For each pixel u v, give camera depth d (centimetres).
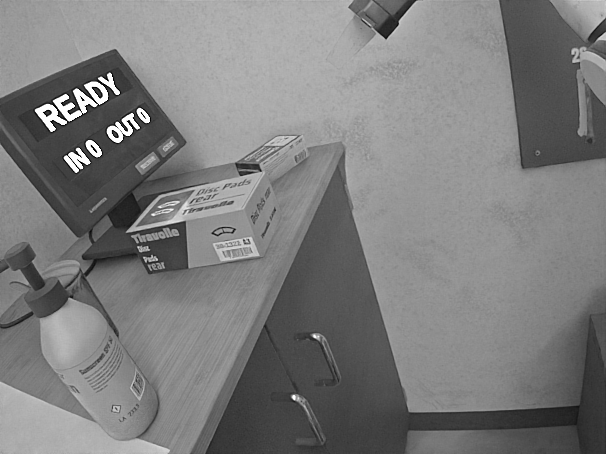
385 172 91.2
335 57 51.6
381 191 93.8
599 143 74.5
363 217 98.3
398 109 83.4
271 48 82.9
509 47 70.4
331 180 87.1
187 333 51.1
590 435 97.5
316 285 73.5
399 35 75.9
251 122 92.6
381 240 100.4
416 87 80.2
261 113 90.9
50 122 64.5
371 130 87.1
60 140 65.0
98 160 70.0
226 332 49.2
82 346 34.6
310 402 65.8
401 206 94.5
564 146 76.7
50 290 34.1
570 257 90.3
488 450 122.1
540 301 98.3
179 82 91.5
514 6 66.6
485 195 88.2
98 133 72.0
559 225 87.2
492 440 124.4
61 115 66.7
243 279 57.3
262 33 81.7
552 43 68.0
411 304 108.3
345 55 51.3
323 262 77.8
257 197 61.5
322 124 89.0
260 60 84.8
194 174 99.7
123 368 38.1
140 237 62.5
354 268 94.3
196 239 60.8
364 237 101.1
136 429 38.8
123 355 38.9
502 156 82.9
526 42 69.2
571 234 87.5
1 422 45.9
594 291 93.1
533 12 66.2
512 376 113.3
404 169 89.8
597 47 35.9
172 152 85.9
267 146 85.4
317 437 57.2
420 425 134.2
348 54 51.3
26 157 59.1
